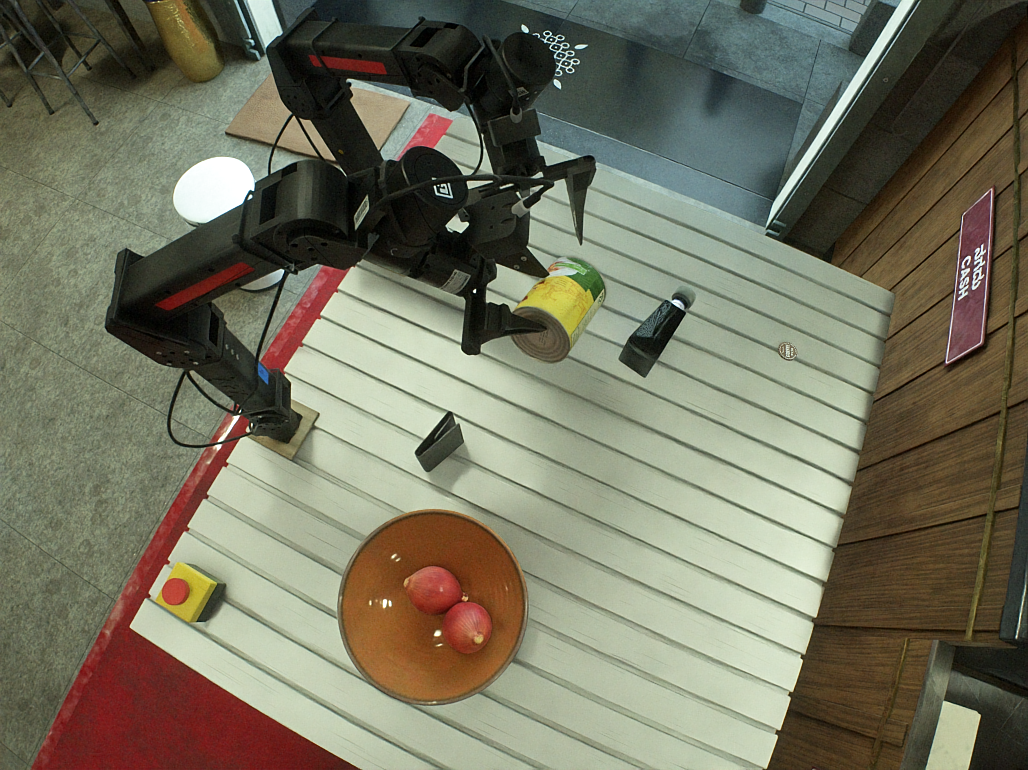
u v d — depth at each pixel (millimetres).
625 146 2312
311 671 817
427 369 990
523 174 608
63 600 1637
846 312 1054
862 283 1078
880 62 1385
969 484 842
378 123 2302
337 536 888
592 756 787
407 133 2307
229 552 884
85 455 1803
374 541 824
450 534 849
